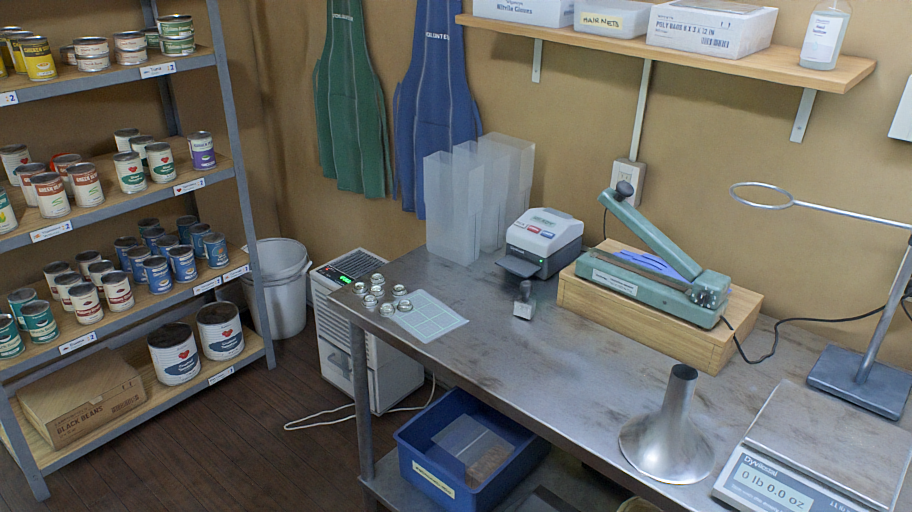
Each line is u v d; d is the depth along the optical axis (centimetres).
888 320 123.2
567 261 171.7
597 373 136.4
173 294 220.5
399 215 239.8
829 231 141.6
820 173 138.5
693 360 137.6
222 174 218.2
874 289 139.9
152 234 234.3
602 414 125.9
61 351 196.5
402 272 170.3
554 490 190.9
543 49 172.5
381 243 253.9
